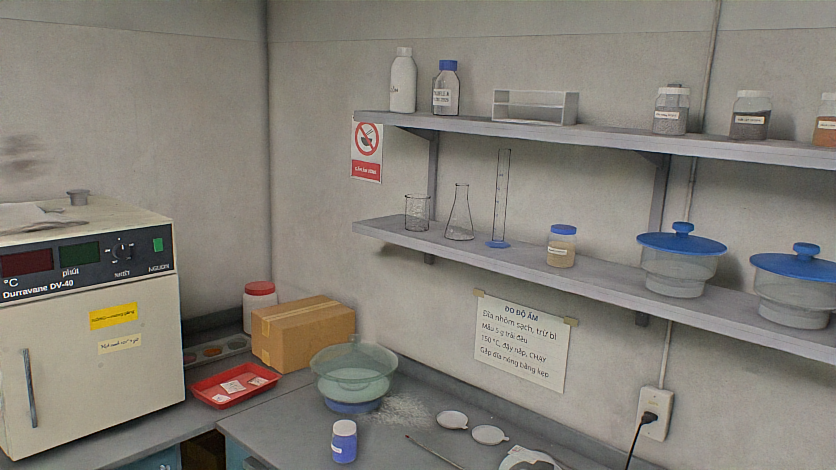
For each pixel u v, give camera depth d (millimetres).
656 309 1226
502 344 1778
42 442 1518
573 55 1498
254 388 1862
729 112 1285
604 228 1514
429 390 1957
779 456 1322
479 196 1758
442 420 1783
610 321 1542
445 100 1599
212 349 2159
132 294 1613
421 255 1949
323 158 2201
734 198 1304
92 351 1565
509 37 1612
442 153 1825
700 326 1173
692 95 1328
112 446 1595
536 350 1701
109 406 1626
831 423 1245
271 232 2498
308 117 2222
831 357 1034
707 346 1389
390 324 2098
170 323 1708
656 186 1395
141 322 1646
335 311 2154
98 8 1871
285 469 1530
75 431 1573
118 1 1908
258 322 2095
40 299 1465
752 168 1272
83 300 1524
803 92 1191
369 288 2144
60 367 1515
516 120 1463
